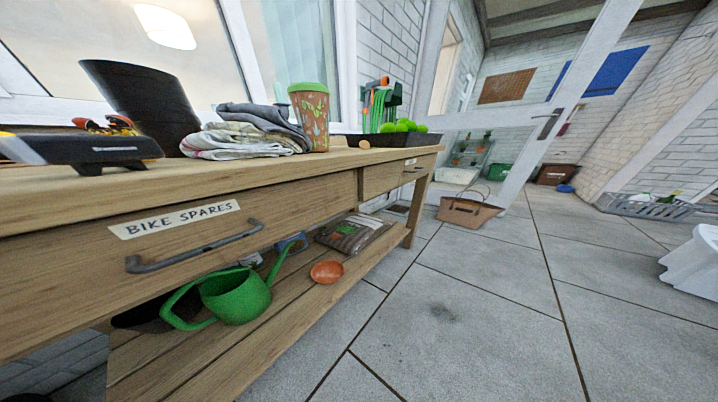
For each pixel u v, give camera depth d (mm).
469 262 975
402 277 880
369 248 829
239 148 233
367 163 337
